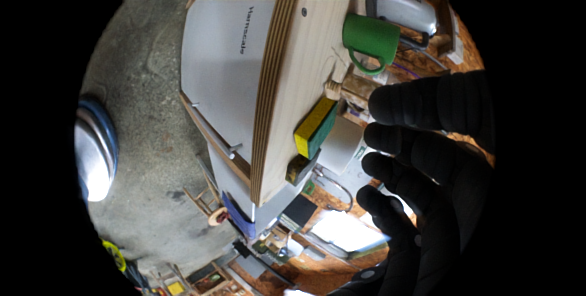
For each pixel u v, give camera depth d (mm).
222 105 273
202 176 1139
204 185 1210
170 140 716
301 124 198
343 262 1266
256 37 151
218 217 937
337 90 195
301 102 168
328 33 130
